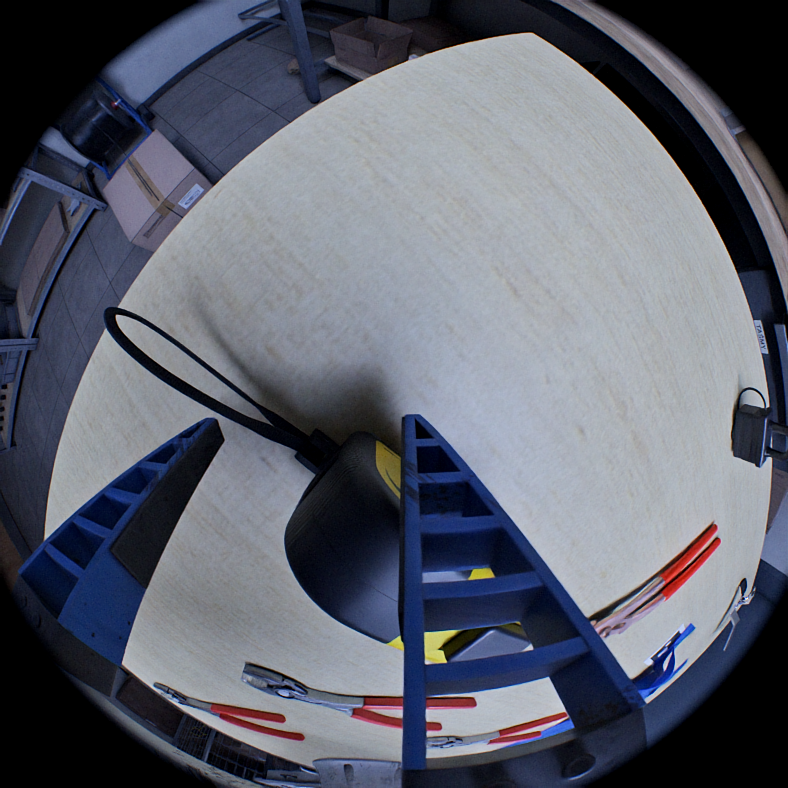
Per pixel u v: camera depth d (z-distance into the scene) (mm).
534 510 156
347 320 141
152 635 161
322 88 852
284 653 163
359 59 597
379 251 138
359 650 164
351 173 132
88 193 682
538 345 146
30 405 916
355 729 183
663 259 144
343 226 135
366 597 77
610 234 141
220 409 101
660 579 166
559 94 127
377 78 123
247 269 135
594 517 160
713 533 164
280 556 153
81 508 51
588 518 160
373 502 82
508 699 185
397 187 134
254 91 828
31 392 909
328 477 100
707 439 161
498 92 127
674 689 435
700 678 350
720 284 148
